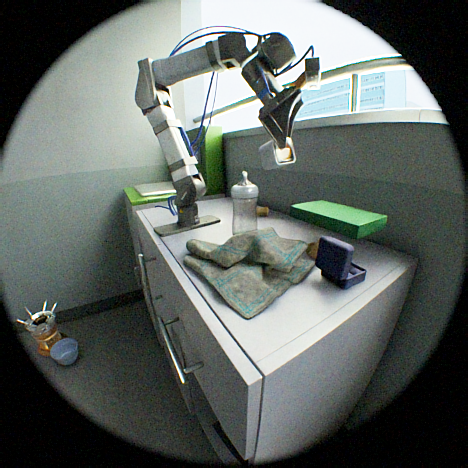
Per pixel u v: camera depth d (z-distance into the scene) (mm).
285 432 300
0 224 996
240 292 307
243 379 198
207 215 710
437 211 364
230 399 251
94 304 1419
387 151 429
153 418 799
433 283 387
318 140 580
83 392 872
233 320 274
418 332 422
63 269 1257
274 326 262
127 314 1441
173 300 459
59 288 1269
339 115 499
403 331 456
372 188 477
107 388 917
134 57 1134
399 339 466
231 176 1030
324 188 596
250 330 257
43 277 1201
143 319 1397
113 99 1152
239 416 236
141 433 725
